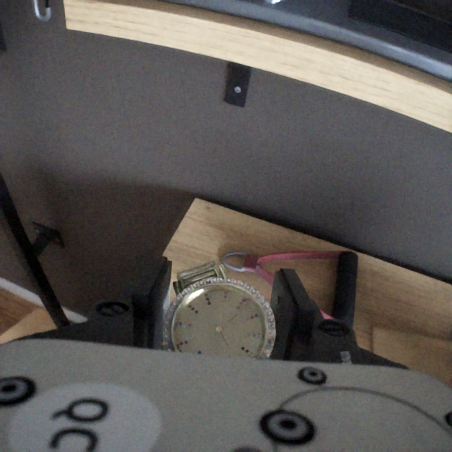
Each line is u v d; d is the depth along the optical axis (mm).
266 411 52
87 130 612
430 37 235
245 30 221
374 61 214
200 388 57
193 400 53
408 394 60
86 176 705
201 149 564
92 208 777
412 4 322
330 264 562
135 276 932
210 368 65
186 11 232
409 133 429
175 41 241
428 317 517
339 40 223
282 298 123
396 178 483
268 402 55
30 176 771
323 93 433
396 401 57
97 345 69
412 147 441
